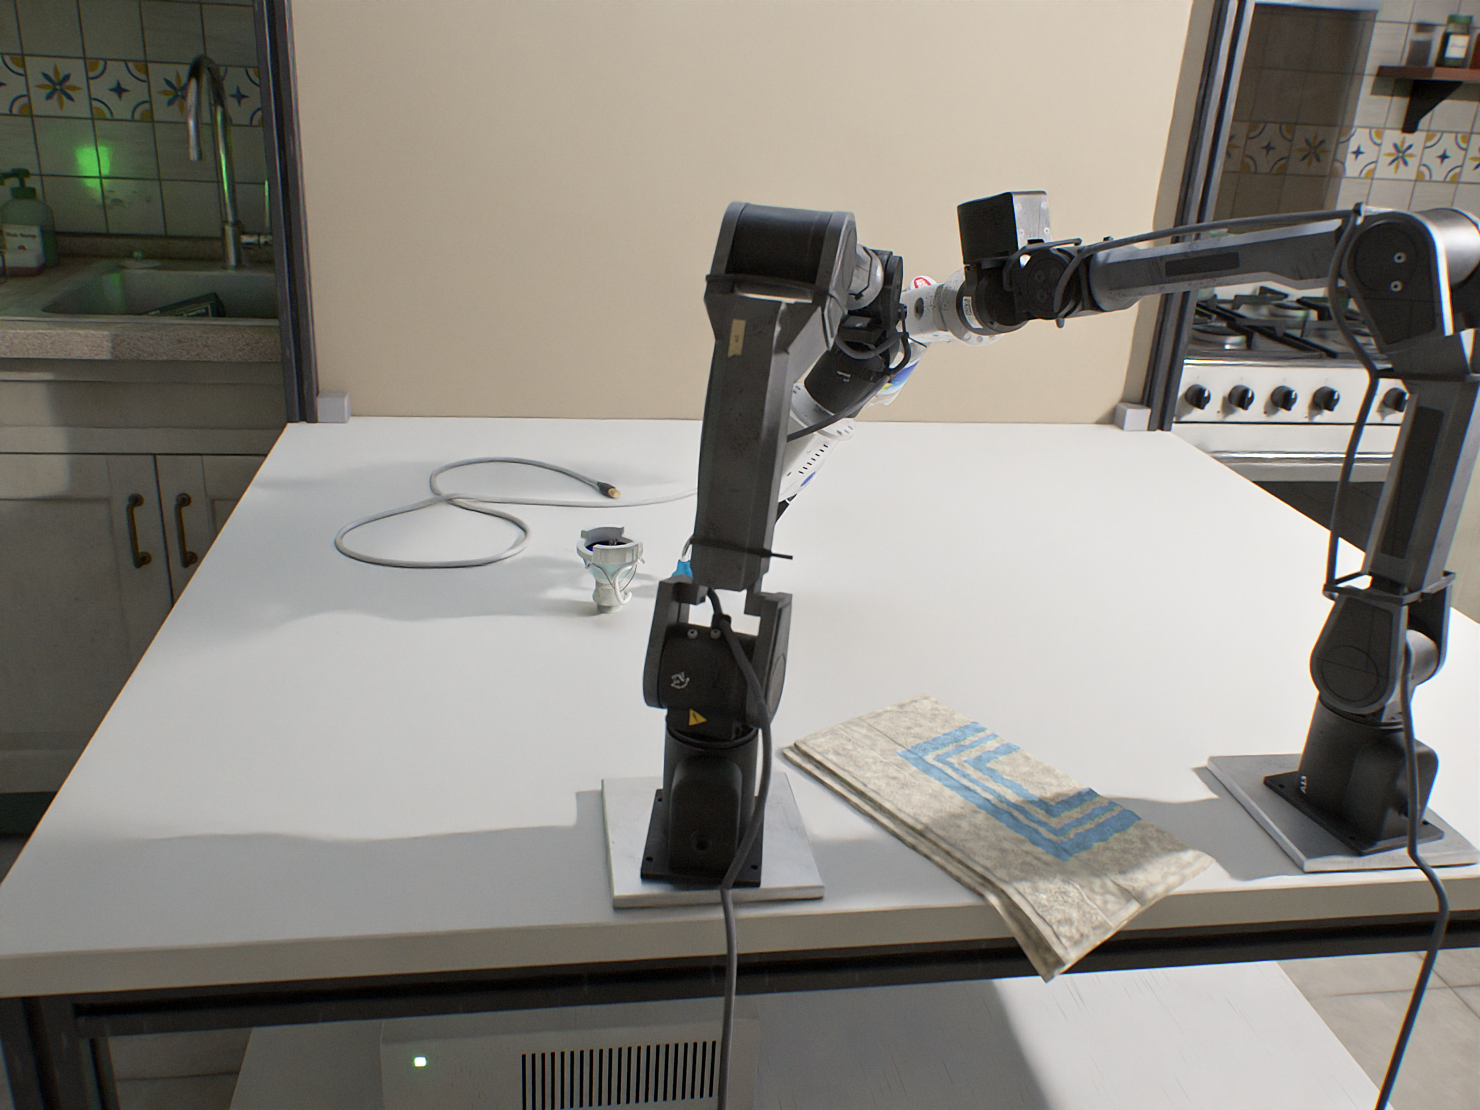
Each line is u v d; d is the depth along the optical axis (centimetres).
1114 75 175.0
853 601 126.8
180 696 101.7
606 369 179.9
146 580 193.0
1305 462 206.9
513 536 138.0
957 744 99.9
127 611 194.5
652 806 89.0
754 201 174.0
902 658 115.4
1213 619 127.7
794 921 80.8
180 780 90.6
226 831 85.2
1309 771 93.0
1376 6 240.6
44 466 184.1
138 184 223.9
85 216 224.6
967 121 174.3
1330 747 91.0
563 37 162.2
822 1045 146.4
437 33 159.8
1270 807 93.4
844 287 82.0
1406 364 81.4
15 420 181.7
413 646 112.2
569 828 87.8
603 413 182.3
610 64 164.4
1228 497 164.9
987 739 100.9
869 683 110.5
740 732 81.7
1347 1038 185.1
